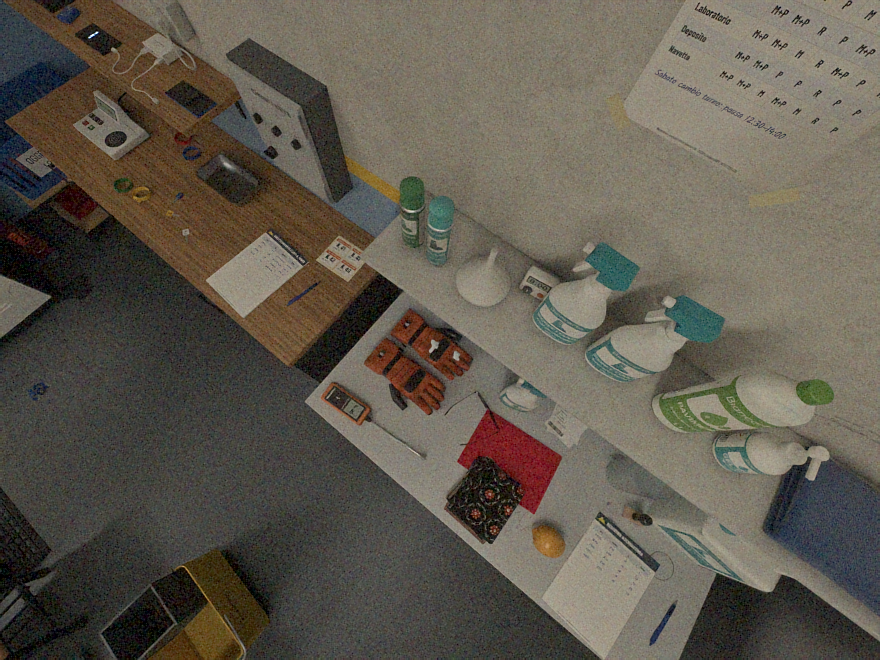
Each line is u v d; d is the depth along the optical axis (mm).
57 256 2270
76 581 1701
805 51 310
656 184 487
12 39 1792
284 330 1168
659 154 455
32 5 1157
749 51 332
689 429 629
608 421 677
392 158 842
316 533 1786
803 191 388
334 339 1338
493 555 1001
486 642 1649
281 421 1962
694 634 1032
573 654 1638
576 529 1025
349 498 1841
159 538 1767
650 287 636
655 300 652
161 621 1457
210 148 1414
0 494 1812
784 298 493
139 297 2191
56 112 1466
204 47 1015
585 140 504
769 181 400
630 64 401
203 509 1813
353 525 1800
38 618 1528
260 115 913
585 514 1038
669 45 366
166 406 1979
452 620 1675
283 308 1194
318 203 1335
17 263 2087
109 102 1372
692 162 437
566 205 616
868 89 303
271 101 817
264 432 1941
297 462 1894
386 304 1580
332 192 1038
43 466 1867
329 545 1769
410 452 1088
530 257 794
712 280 545
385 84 671
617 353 611
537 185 623
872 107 309
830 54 302
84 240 2318
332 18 629
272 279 1222
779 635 852
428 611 1685
